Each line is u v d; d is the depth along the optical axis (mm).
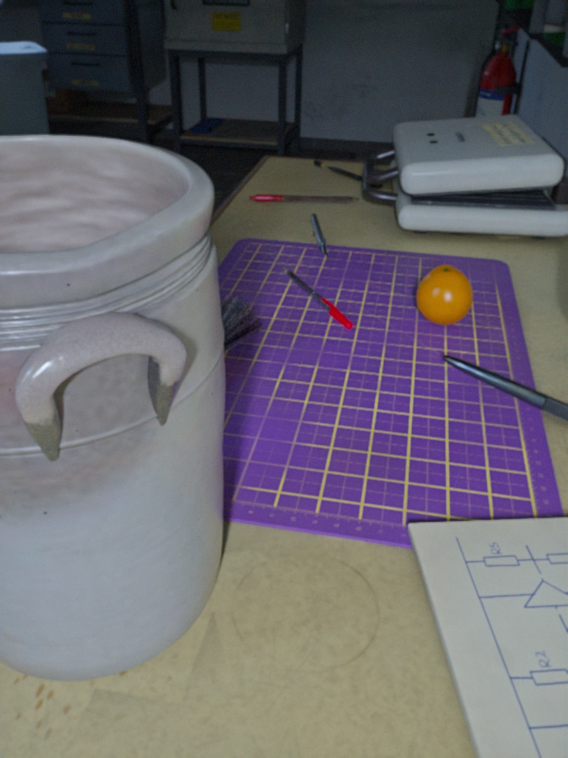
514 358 563
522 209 784
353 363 551
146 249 214
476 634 328
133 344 211
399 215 796
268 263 725
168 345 219
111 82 3576
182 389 250
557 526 388
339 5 3803
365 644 331
